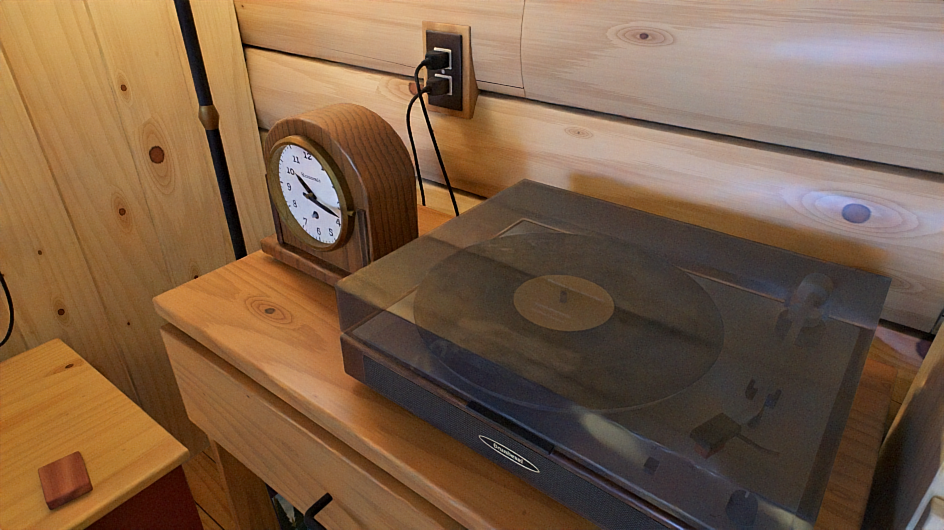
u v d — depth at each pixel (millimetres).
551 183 882
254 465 734
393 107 1030
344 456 568
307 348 660
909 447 543
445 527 501
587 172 836
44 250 1048
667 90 727
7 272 1015
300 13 1079
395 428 556
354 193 670
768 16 634
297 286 772
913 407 605
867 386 606
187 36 913
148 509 851
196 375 733
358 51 1038
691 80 703
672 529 403
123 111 1078
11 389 957
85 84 1019
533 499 488
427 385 519
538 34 800
